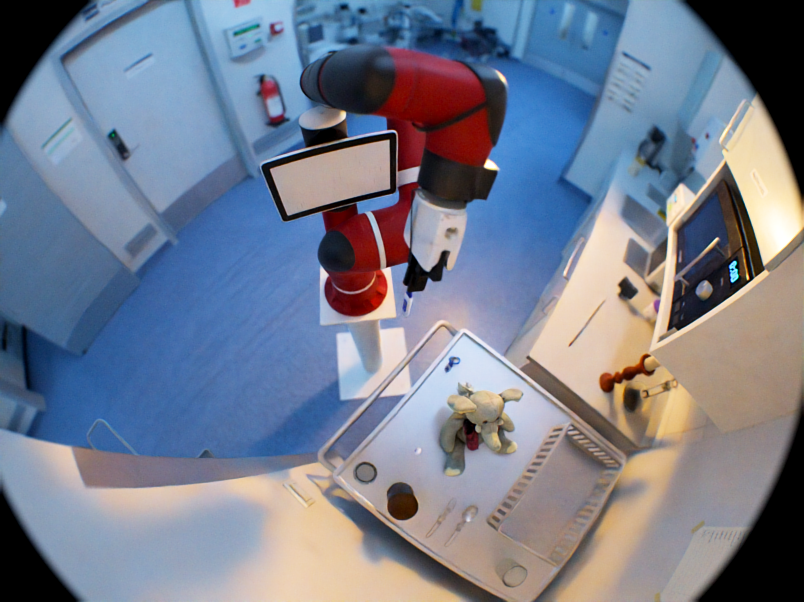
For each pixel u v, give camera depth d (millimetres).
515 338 1759
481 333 1899
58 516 81
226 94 1780
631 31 949
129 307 2034
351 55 223
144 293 2094
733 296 269
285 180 495
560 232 2296
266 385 1761
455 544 631
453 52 4692
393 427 793
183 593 132
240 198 2543
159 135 1642
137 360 1815
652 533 403
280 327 1939
